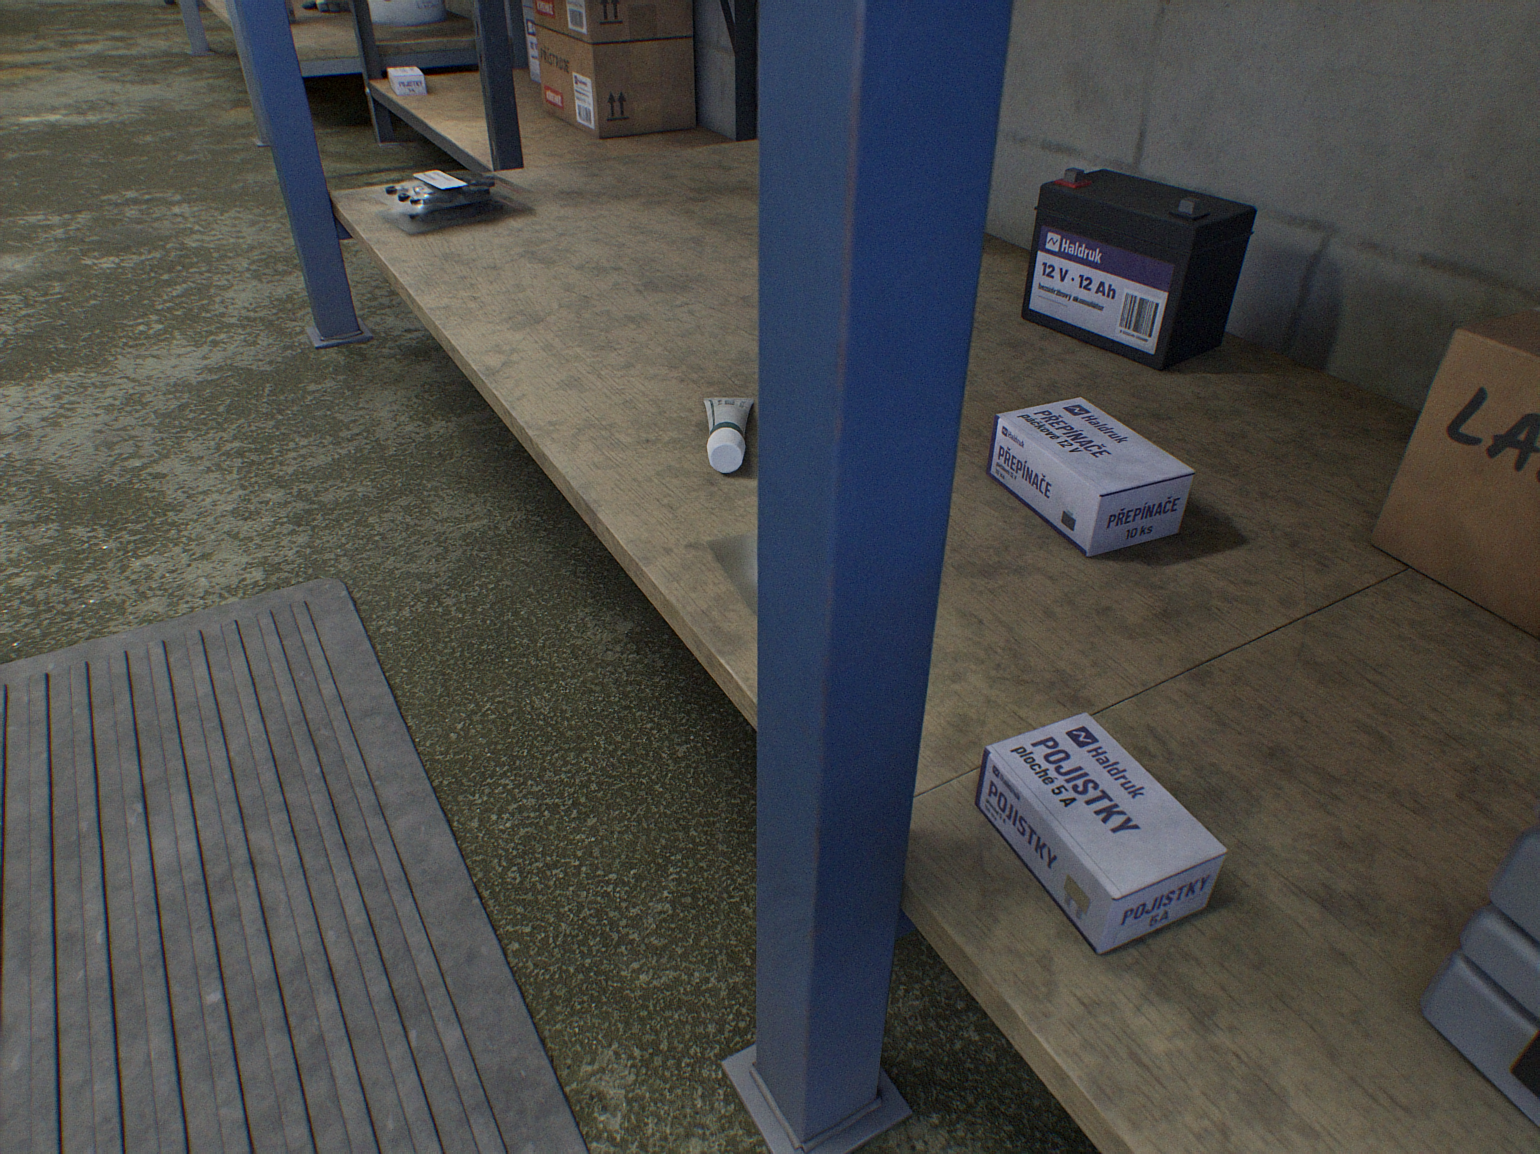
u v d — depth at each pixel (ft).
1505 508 1.828
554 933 1.974
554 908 2.020
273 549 3.030
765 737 1.276
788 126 0.852
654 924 1.993
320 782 2.248
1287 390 2.689
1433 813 1.507
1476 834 1.476
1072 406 2.259
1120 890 1.249
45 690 2.480
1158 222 2.622
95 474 3.375
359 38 6.668
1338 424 2.532
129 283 4.822
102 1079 1.705
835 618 1.047
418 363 4.121
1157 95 3.318
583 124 5.694
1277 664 1.780
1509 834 1.476
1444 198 2.672
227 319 4.475
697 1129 1.676
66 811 2.186
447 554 3.019
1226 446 2.431
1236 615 1.893
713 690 2.547
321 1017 1.799
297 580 2.905
